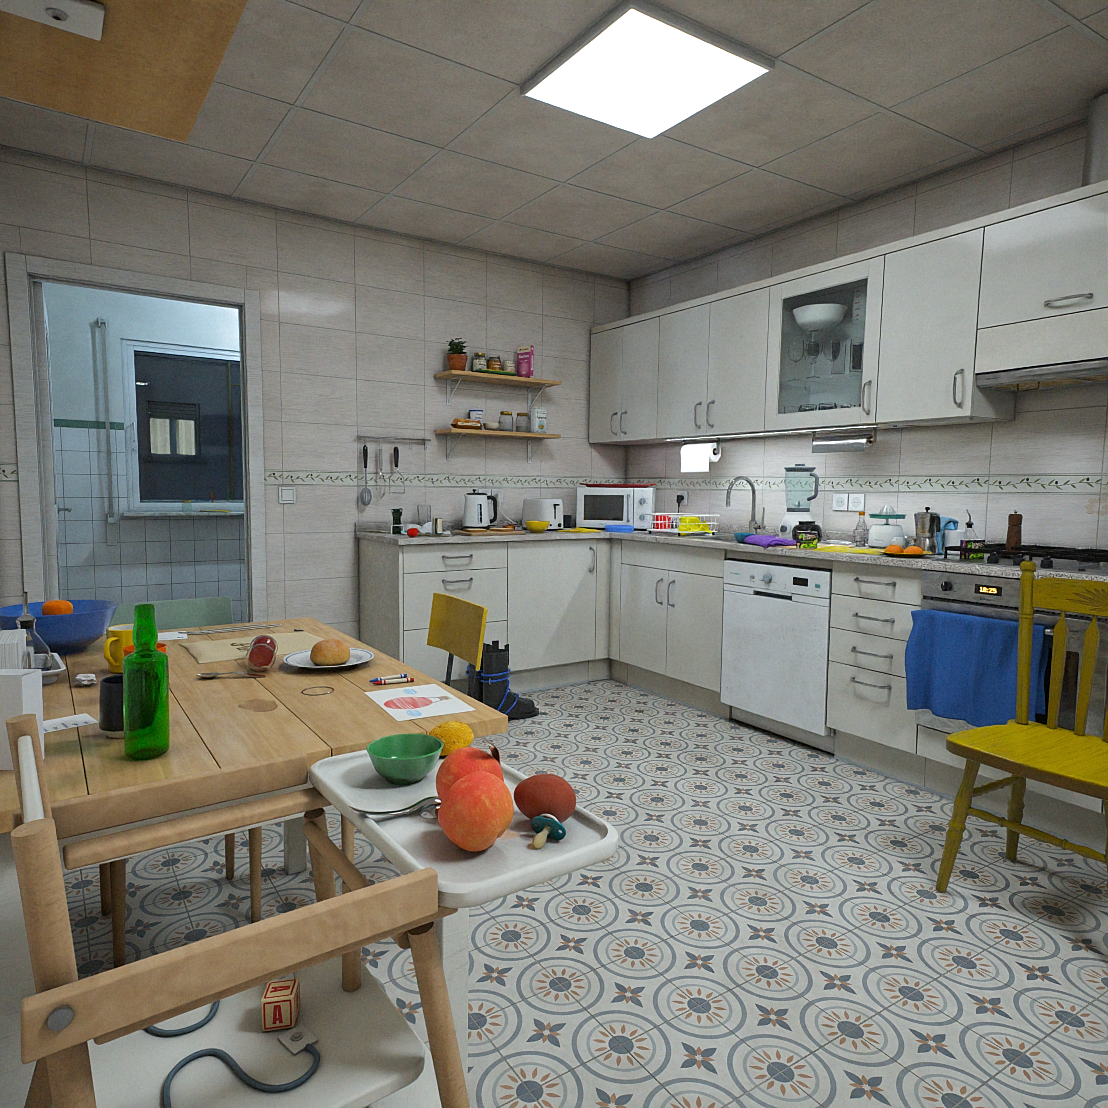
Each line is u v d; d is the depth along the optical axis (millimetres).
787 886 2263
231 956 643
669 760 3275
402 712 1386
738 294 3934
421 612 3853
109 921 2063
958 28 2358
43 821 598
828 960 1919
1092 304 2647
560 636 4339
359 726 1308
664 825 2649
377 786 1043
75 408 5006
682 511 4801
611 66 2503
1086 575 2436
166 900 2161
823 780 3082
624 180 3475
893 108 2826
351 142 3135
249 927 659
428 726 1310
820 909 2145
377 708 1413
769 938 2004
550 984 1808
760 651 3565
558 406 4902
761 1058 1592
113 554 5182
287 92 2756
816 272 3540
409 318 4307
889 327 3252
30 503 3409
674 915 2100
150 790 960
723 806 2814
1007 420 3186
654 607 4184
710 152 3180
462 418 4535
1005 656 2593
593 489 4667
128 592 5248
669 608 4083
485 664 3730
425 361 4379
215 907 2125
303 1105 759
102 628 1867
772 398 3773
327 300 4052
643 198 3686
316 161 3324
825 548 3343
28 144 3251
